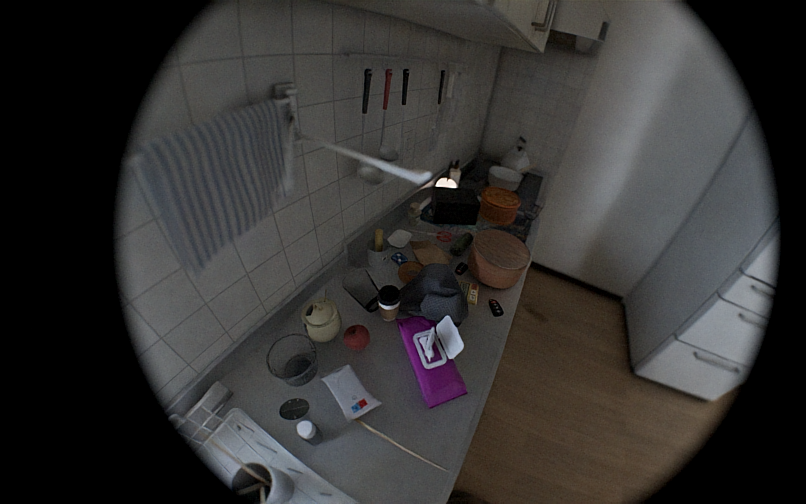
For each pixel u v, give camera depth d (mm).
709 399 1327
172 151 229
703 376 1269
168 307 360
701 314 1120
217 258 438
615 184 1687
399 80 767
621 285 2043
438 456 475
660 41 1146
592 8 796
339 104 592
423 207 1250
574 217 1942
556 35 1110
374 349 654
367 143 754
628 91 1369
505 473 1051
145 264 308
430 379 569
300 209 608
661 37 1132
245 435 422
